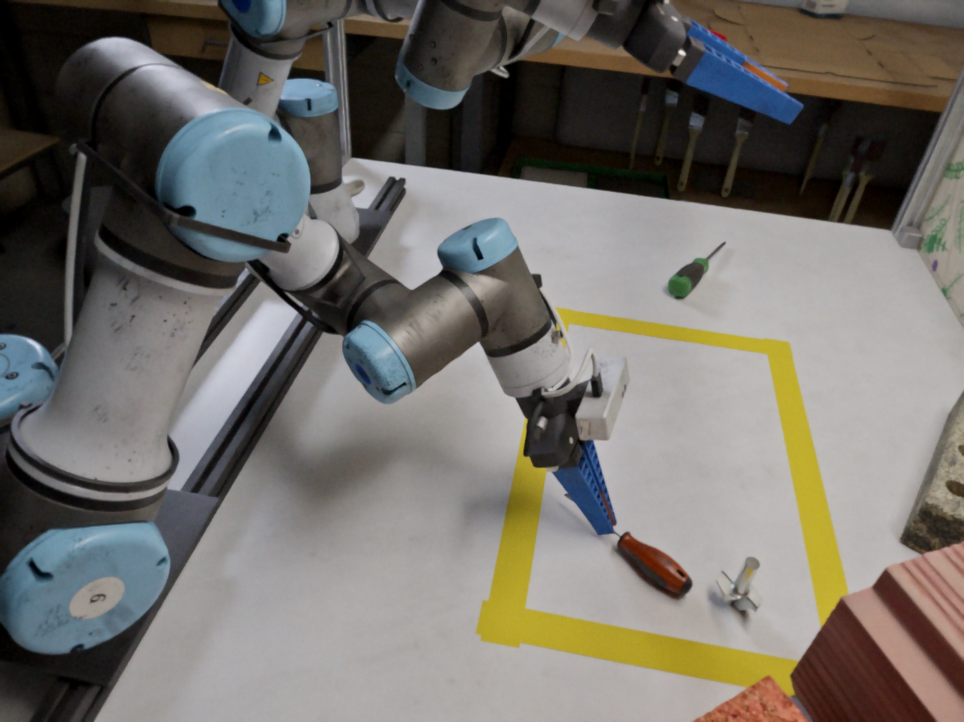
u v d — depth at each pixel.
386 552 0.661
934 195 1.161
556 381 0.592
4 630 0.537
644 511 0.718
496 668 0.580
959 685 0.427
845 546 0.698
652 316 0.988
